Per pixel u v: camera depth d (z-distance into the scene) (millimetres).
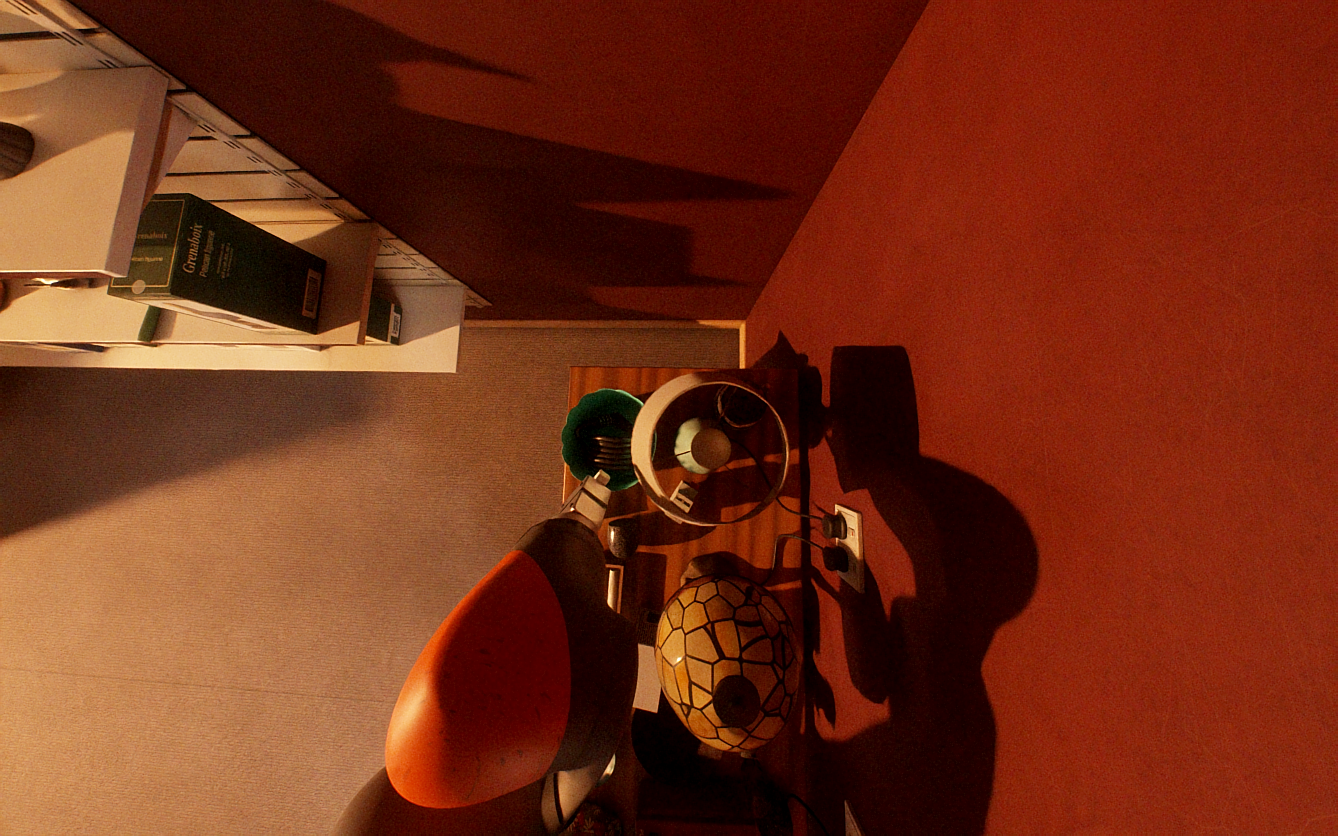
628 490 747
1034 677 266
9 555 1659
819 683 658
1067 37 251
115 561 1618
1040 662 261
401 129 582
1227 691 173
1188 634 186
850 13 408
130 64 479
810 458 723
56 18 427
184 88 512
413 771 188
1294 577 155
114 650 1568
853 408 549
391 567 1525
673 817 599
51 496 1680
